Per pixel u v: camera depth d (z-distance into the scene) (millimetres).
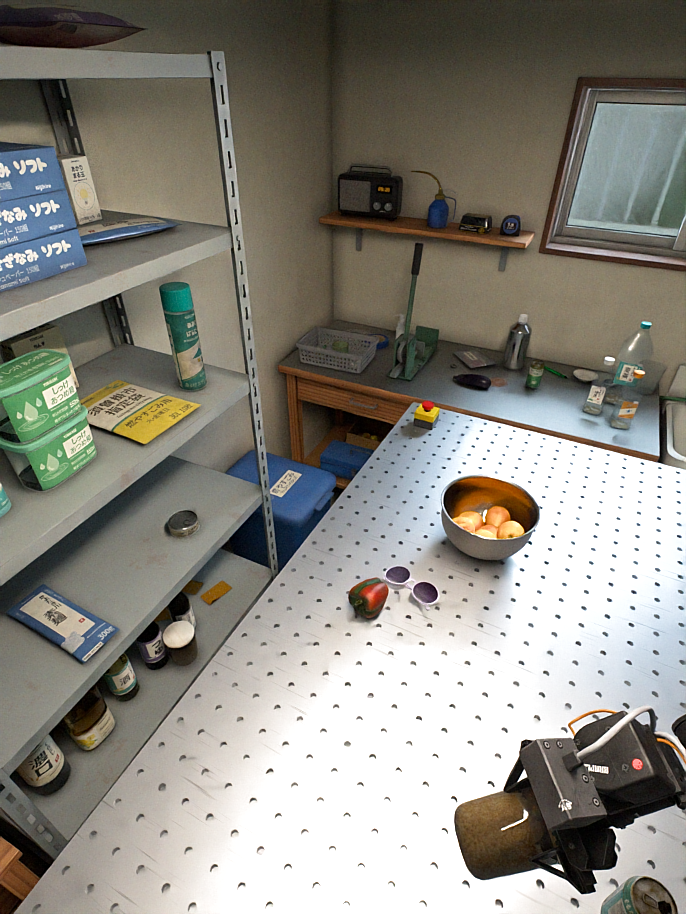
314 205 2119
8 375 826
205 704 990
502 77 1757
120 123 1233
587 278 1978
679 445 2075
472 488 1379
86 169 1050
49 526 847
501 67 1743
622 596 1205
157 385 1227
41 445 866
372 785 881
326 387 2156
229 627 1533
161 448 1031
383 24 1821
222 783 881
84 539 1318
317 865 791
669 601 1195
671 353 1994
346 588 1215
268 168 1784
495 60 1740
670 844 818
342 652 1081
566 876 526
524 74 1727
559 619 1153
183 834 821
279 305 2086
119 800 866
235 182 1009
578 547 1328
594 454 1654
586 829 533
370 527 1379
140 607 1154
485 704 996
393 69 1882
